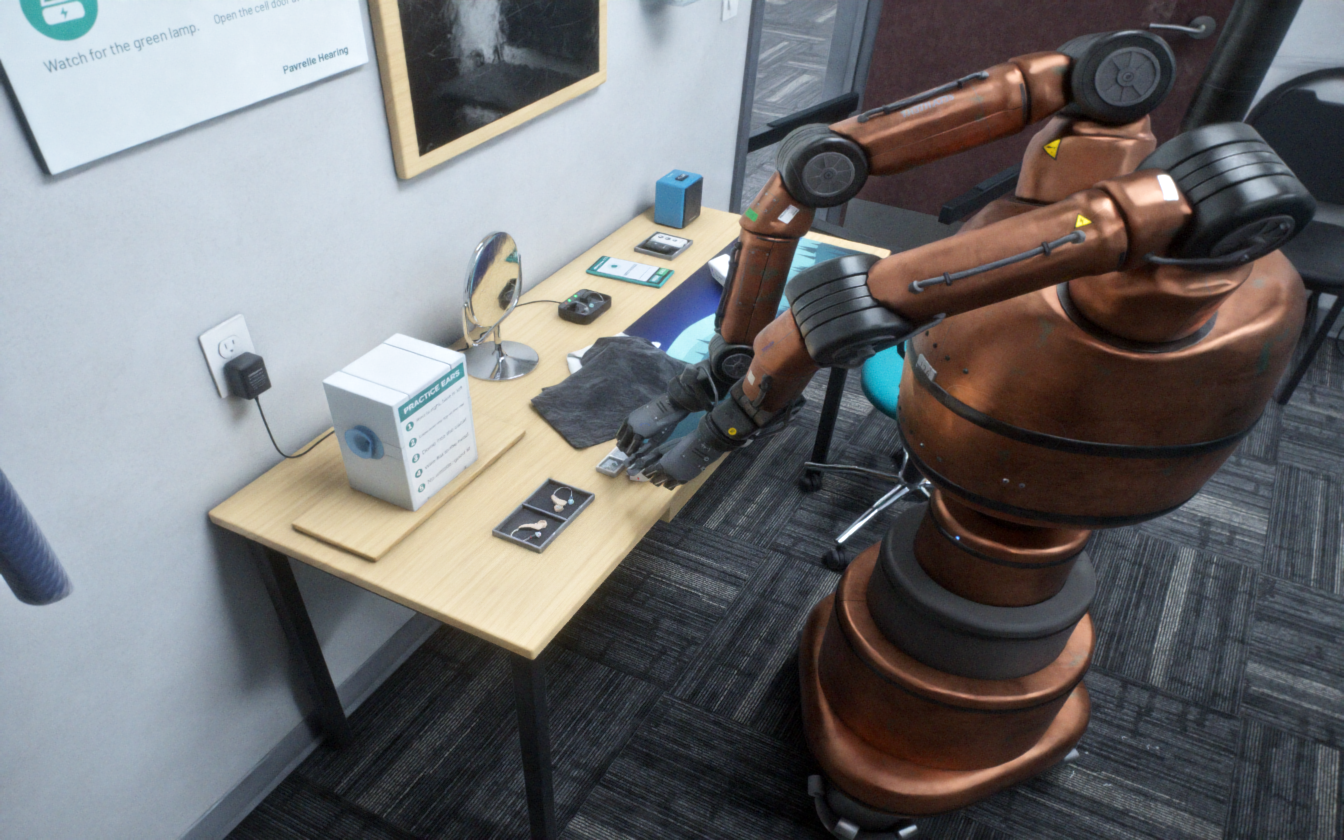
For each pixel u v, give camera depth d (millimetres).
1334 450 2714
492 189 1662
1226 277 908
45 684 1254
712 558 2308
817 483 2476
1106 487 1125
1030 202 1174
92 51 968
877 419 2761
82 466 1169
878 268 883
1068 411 1055
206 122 1127
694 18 2036
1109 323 970
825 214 3574
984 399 1100
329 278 1406
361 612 1841
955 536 1375
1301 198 805
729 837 1758
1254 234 834
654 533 2369
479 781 1830
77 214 1036
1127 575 2307
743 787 1837
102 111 1002
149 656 1397
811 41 5584
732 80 2319
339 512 1358
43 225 1009
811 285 895
